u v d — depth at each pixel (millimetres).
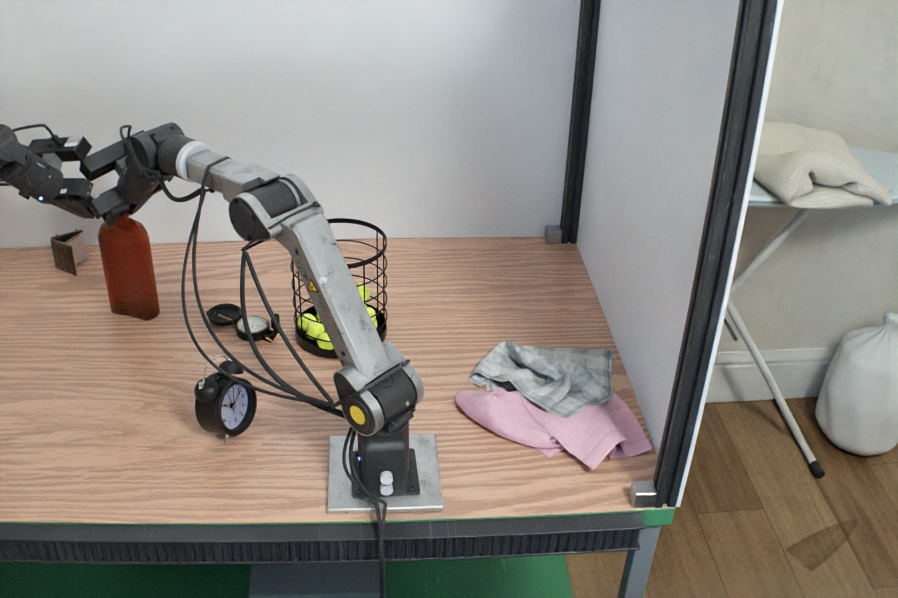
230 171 1244
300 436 1380
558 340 1599
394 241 1864
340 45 1652
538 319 1650
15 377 1471
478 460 1348
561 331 1621
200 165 1272
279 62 1660
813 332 2712
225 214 1818
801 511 2416
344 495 1268
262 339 1577
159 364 1513
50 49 1605
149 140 1327
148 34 1609
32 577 1871
